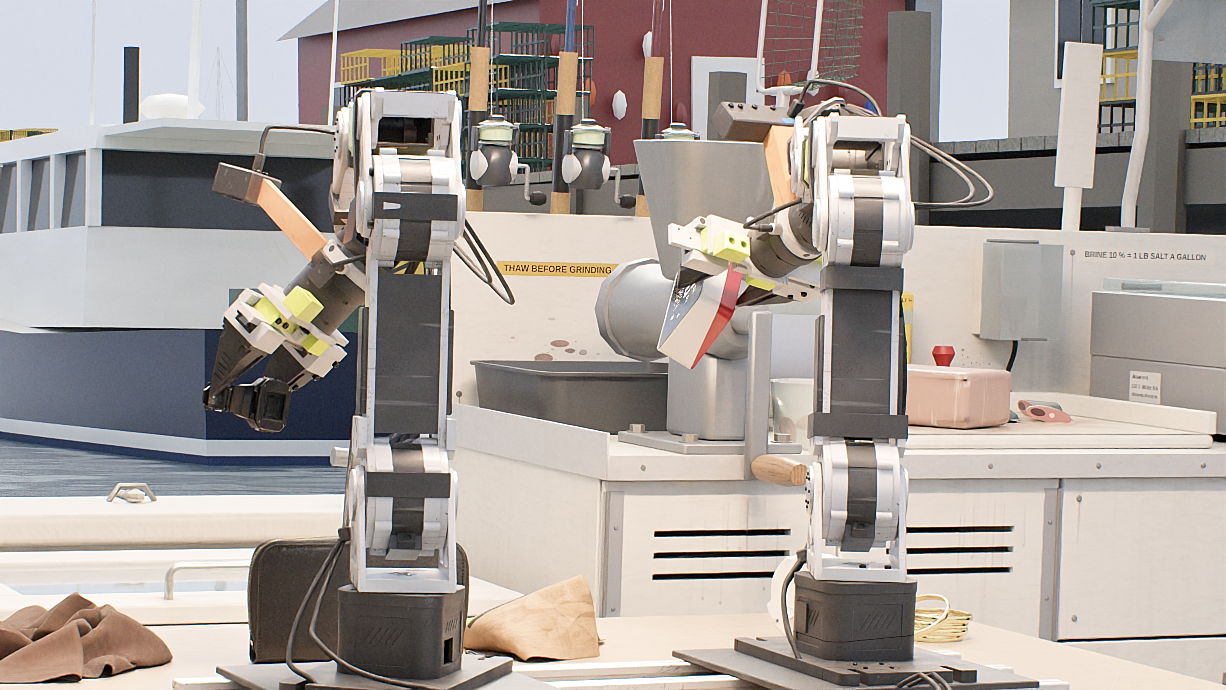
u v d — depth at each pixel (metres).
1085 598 3.707
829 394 2.655
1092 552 3.707
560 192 4.025
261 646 2.714
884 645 2.615
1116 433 3.791
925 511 3.610
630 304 3.680
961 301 4.240
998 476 3.633
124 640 2.682
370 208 2.452
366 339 2.470
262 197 2.725
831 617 2.602
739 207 3.544
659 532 4.071
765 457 3.443
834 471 2.620
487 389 3.851
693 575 4.095
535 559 3.613
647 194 3.599
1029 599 3.675
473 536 3.788
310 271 2.699
